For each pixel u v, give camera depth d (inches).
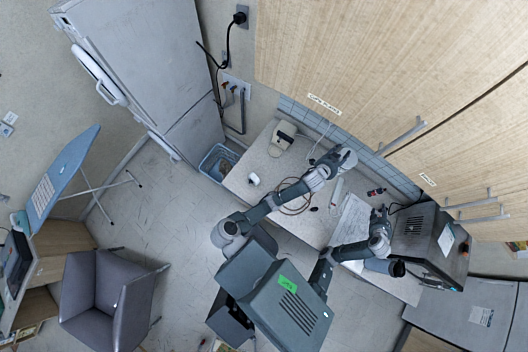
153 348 41.71
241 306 9.61
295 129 33.77
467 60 4.73
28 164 29.15
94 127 40.03
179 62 29.71
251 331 13.49
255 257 18.21
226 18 25.51
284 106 38.30
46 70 24.11
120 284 36.84
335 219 33.48
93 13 11.72
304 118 37.39
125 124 60.64
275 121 42.44
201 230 62.71
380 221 21.40
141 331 33.14
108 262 40.04
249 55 31.04
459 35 4.24
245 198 34.75
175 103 36.33
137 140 71.83
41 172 34.32
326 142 38.15
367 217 33.62
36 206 28.98
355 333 46.35
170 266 56.38
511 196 5.89
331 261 26.45
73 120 38.98
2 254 19.42
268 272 11.60
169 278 54.49
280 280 10.48
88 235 55.76
